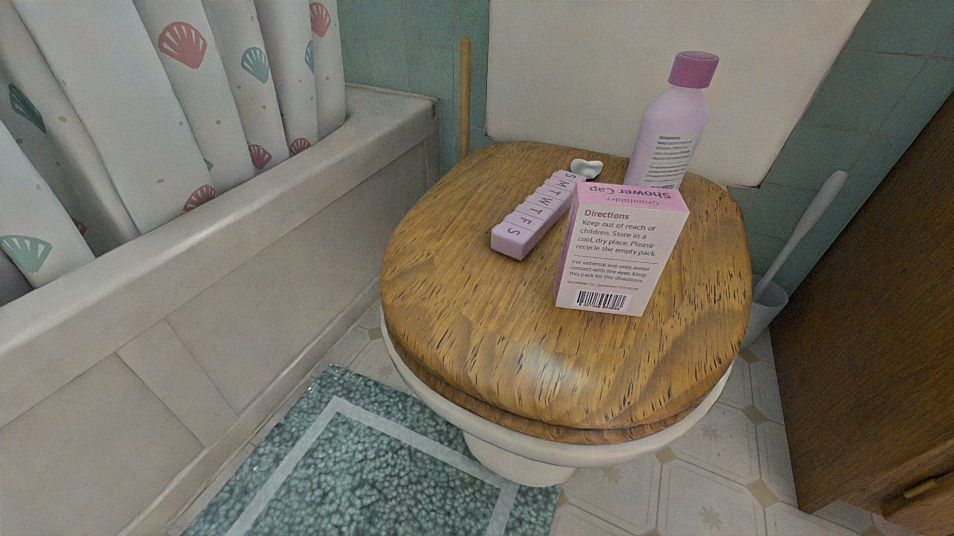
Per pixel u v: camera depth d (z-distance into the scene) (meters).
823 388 0.637
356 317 0.880
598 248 0.272
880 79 0.588
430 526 0.570
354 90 0.977
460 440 0.670
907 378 0.486
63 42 0.352
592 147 0.632
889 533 0.581
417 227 0.404
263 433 0.686
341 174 0.692
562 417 0.250
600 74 0.563
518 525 0.572
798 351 0.743
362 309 0.893
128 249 0.466
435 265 0.357
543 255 0.369
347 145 0.713
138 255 0.458
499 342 0.290
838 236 0.734
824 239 0.747
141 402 0.495
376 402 0.722
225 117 0.536
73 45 0.357
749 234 0.801
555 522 0.586
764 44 0.467
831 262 0.729
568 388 0.261
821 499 0.569
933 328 0.473
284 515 0.579
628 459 0.286
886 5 0.543
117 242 0.515
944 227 0.504
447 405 0.300
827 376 0.637
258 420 0.687
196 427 0.572
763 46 0.468
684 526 0.585
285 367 0.724
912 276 0.530
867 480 0.496
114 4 0.366
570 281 0.297
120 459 0.492
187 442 0.576
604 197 0.256
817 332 0.702
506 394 0.260
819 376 0.657
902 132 0.612
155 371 0.490
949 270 0.476
